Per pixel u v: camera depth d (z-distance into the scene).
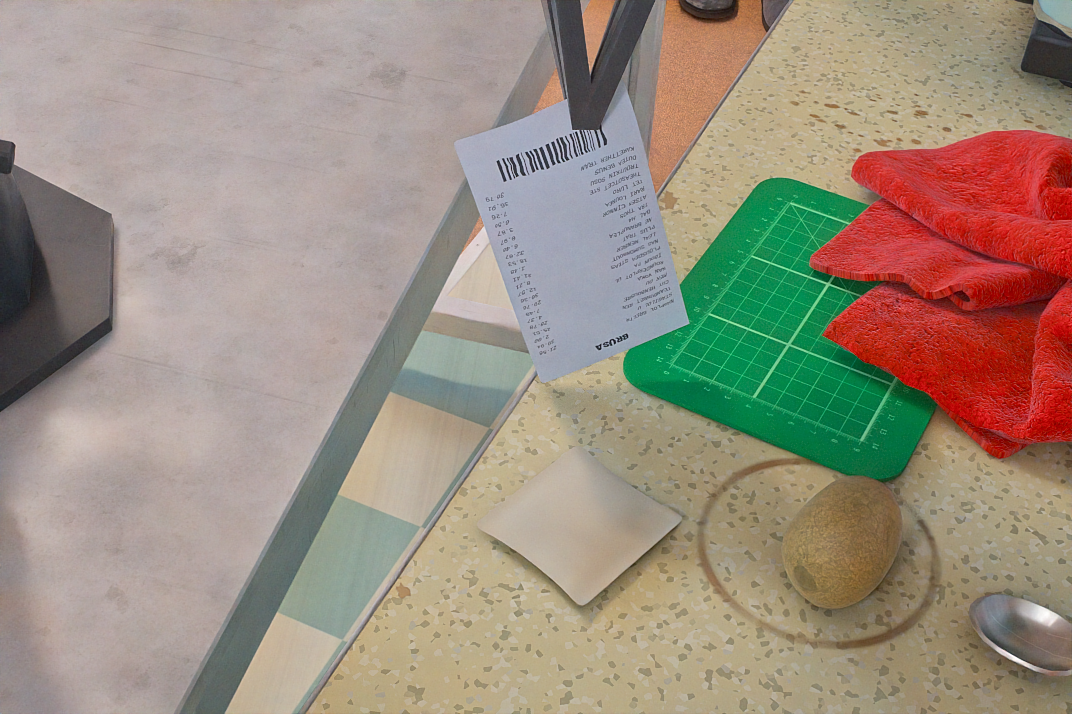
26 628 0.607
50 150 0.848
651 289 0.628
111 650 0.601
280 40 0.945
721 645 0.551
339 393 0.713
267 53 0.933
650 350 0.664
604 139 0.569
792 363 0.661
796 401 0.644
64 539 0.642
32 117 0.871
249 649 0.655
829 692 0.538
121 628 0.609
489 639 0.549
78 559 0.634
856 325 0.659
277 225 0.806
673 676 0.540
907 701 0.537
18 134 0.858
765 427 0.631
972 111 0.822
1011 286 0.663
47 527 0.646
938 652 0.553
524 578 0.571
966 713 0.534
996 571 0.583
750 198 0.750
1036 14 0.840
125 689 0.588
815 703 0.534
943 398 0.636
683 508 0.600
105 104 0.884
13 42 0.930
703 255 0.715
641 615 0.560
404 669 0.538
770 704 0.533
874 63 0.855
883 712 0.533
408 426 1.855
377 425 1.854
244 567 0.634
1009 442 0.629
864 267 0.695
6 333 0.722
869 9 0.900
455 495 0.600
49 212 0.792
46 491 0.661
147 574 0.629
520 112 0.953
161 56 0.925
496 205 0.584
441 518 0.591
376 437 1.839
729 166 0.775
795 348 0.669
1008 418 0.628
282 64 0.924
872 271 0.688
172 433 0.690
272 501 0.662
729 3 2.612
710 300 0.691
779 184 0.760
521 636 0.551
